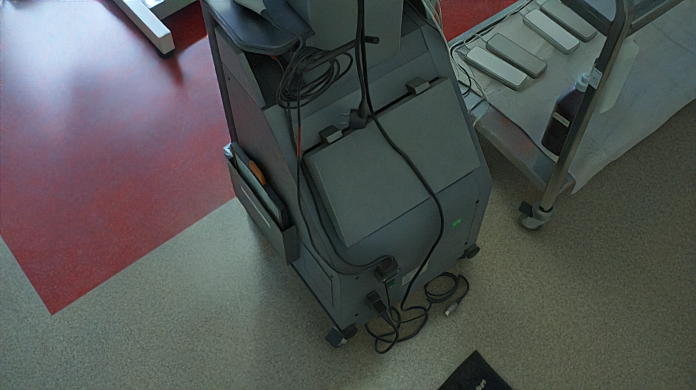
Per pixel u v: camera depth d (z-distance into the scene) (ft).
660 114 6.108
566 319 5.958
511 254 6.263
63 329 5.931
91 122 7.002
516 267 6.200
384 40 4.517
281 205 4.958
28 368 5.763
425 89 4.772
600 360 5.779
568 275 6.159
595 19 4.429
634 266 6.198
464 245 5.823
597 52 6.492
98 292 6.098
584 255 6.254
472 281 6.136
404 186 4.801
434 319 5.965
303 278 5.811
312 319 5.970
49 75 7.306
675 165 6.721
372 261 4.813
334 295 5.187
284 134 4.489
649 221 6.420
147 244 6.327
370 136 4.628
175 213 6.484
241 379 5.717
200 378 5.721
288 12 4.058
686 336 5.875
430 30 4.780
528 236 6.351
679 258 6.233
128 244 6.327
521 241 6.326
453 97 4.833
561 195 6.561
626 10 4.195
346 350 5.834
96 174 6.698
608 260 6.228
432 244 5.379
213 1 4.106
